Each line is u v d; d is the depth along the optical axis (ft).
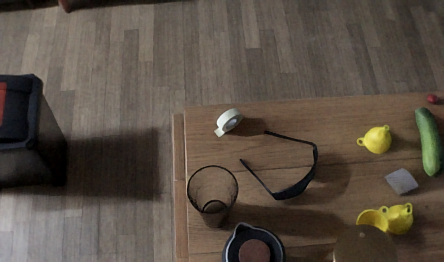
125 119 6.145
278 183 3.072
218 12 6.916
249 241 2.306
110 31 6.829
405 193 3.006
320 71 6.384
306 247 2.875
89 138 6.037
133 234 5.448
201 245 2.905
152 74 6.450
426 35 6.631
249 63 6.478
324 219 2.951
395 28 6.699
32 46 6.770
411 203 2.974
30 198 5.686
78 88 6.394
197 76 6.409
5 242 5.437
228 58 6.528
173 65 6.506
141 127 6.083
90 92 6.356
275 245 2.315
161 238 5.417
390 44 6.567
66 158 5.896
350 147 3.170
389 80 6.289
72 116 6.195
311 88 6.265
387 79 6.297
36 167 5.035
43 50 6.725
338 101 3.336
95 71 6.511
